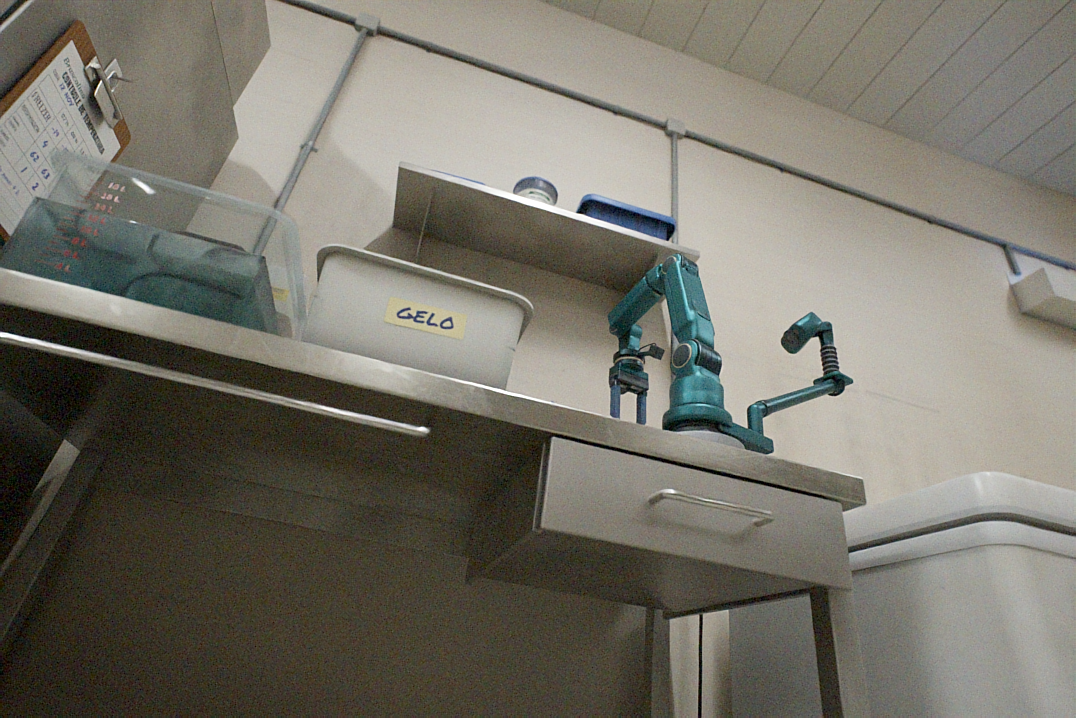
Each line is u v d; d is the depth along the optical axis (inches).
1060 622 26.81
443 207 59.12
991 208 99.57
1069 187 107.96
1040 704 25.38
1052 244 99.41
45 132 33.39
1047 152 102.43
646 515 28.08
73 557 41.72
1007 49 88.67
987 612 28.19
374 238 61.68
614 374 48.24
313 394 28.55
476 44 81.76
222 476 44.09
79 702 38.25
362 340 30.11
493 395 28.67
